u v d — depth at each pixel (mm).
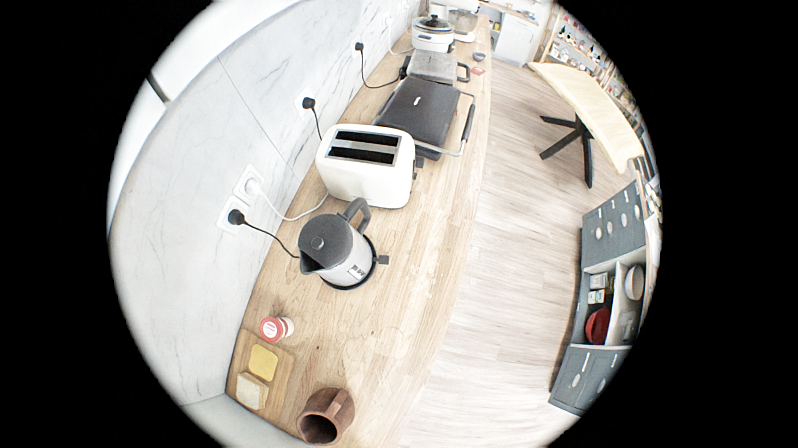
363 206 492
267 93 428
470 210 670
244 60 316
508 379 1158
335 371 518
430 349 532
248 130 422
